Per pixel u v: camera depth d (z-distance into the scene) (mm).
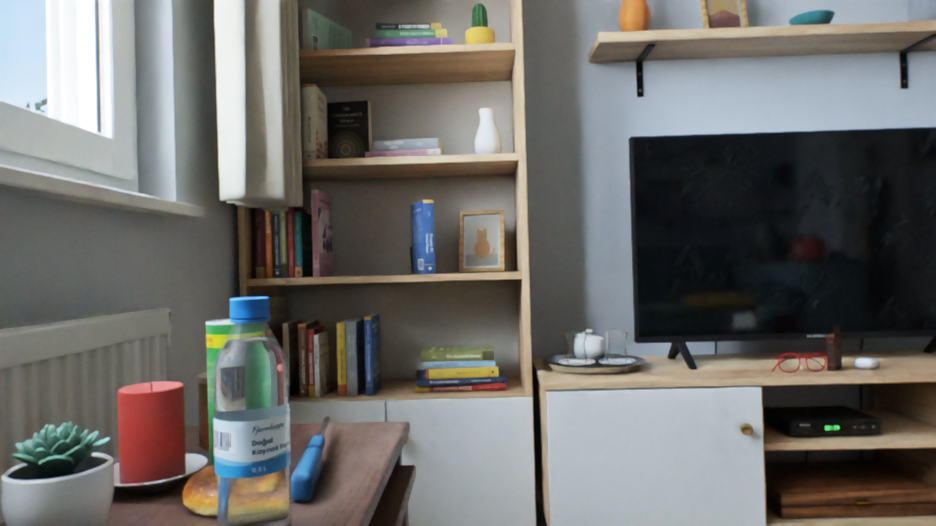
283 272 1722
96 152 1211
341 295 1970
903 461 1751
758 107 1955
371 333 1717
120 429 705
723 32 1781
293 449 859
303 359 1722
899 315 1712
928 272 1711
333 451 845
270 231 1729
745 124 1955
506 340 1956
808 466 1720
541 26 1975
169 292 1352
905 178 1715
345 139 1875
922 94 1943
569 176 1968
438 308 1962
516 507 1645
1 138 971
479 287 1959
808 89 1952
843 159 1720
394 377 1963
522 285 1673
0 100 971
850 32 1772
